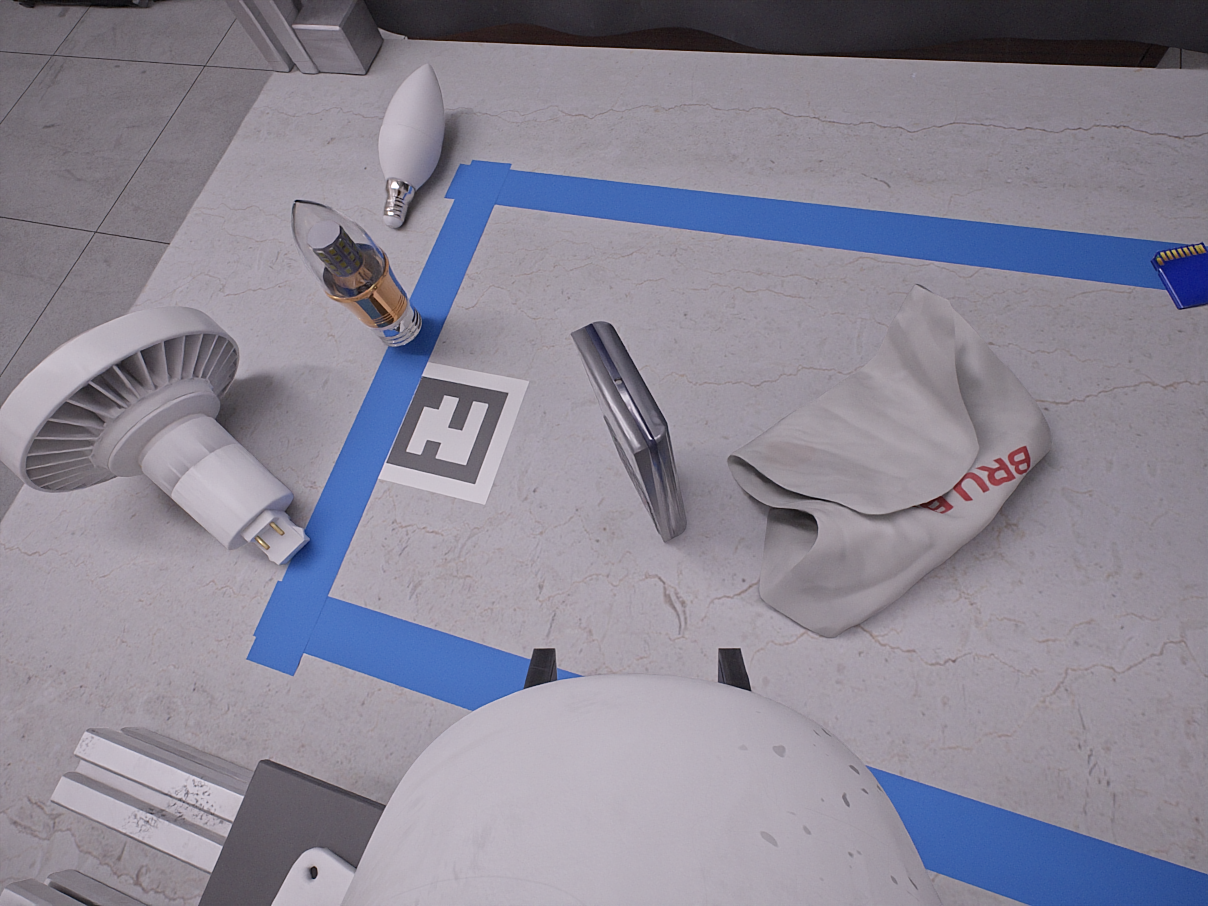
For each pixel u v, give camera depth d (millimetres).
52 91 1995
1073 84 363
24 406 270
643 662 287
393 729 295
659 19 432
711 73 414
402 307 342
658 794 72
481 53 459
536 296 372
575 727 83
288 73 488
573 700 88
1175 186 329
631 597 299
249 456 326
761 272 352
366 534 334
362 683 305
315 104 469
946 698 262
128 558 353
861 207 357
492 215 401
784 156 379
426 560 323
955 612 273
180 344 304
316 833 250
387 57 475
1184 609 260
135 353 287
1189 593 261
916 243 342
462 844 70
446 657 303
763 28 401
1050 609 268
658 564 302
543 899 61
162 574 345
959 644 268
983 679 262
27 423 271
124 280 1632
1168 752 243
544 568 311
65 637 341
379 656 308
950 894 239
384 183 427
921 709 262
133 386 299
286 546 322
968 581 277
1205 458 279
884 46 393
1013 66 375
